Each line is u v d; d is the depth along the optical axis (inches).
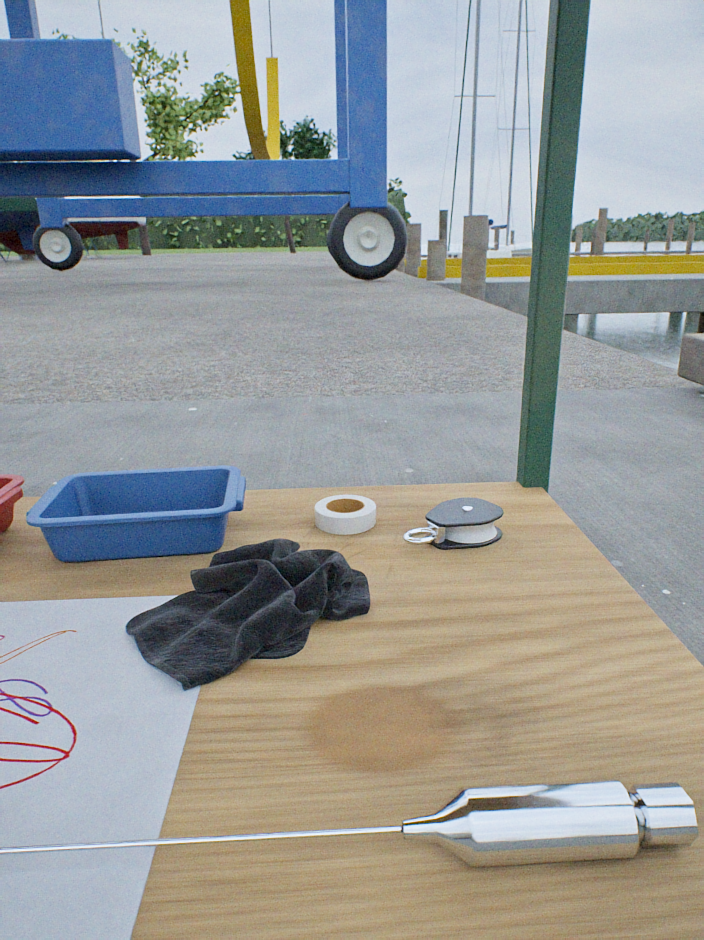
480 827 11.55
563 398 85.50
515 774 14.09
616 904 11.30
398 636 19.10
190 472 27.55
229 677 17.40
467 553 24.13
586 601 20.80
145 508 27.59
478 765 14.34
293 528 26.48
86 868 12.07
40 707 16.33
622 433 69.63
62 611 20.63
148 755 14.73
